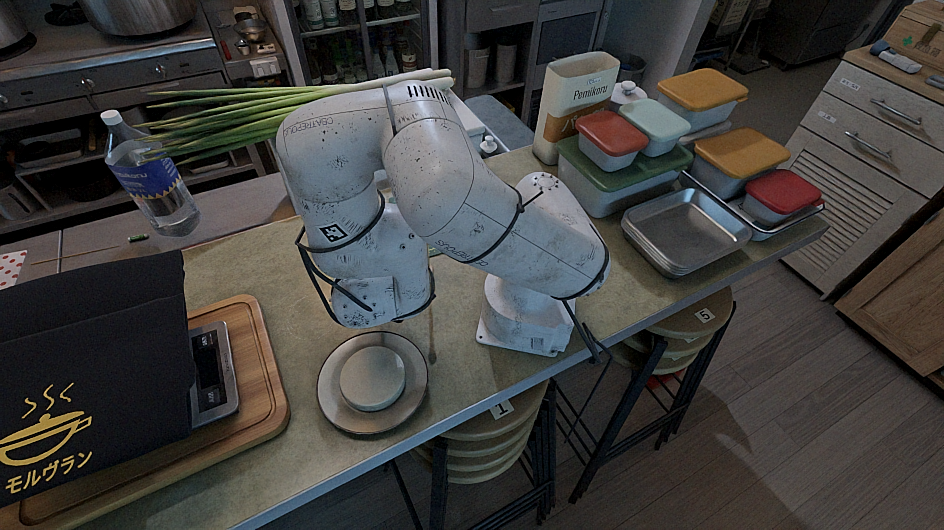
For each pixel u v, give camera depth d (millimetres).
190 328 684
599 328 734
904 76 1529
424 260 512
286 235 843
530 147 1052
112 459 444
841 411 1712
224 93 865
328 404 621
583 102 912
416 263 497
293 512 1427
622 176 847
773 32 3478
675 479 1532
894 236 1753
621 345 1061
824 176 1850
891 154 1626
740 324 1955
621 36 2994
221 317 699
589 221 500
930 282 1610
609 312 755
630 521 1444
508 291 647
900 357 1773
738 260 843
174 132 799
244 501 552
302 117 376
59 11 1833
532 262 401
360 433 594
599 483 1515
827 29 3321
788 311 2009
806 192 863
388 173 370
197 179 2184
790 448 1614
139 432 458
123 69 1738
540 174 539
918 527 1463
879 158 1662
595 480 1520
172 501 550
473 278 792
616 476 1531
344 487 1479
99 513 529
